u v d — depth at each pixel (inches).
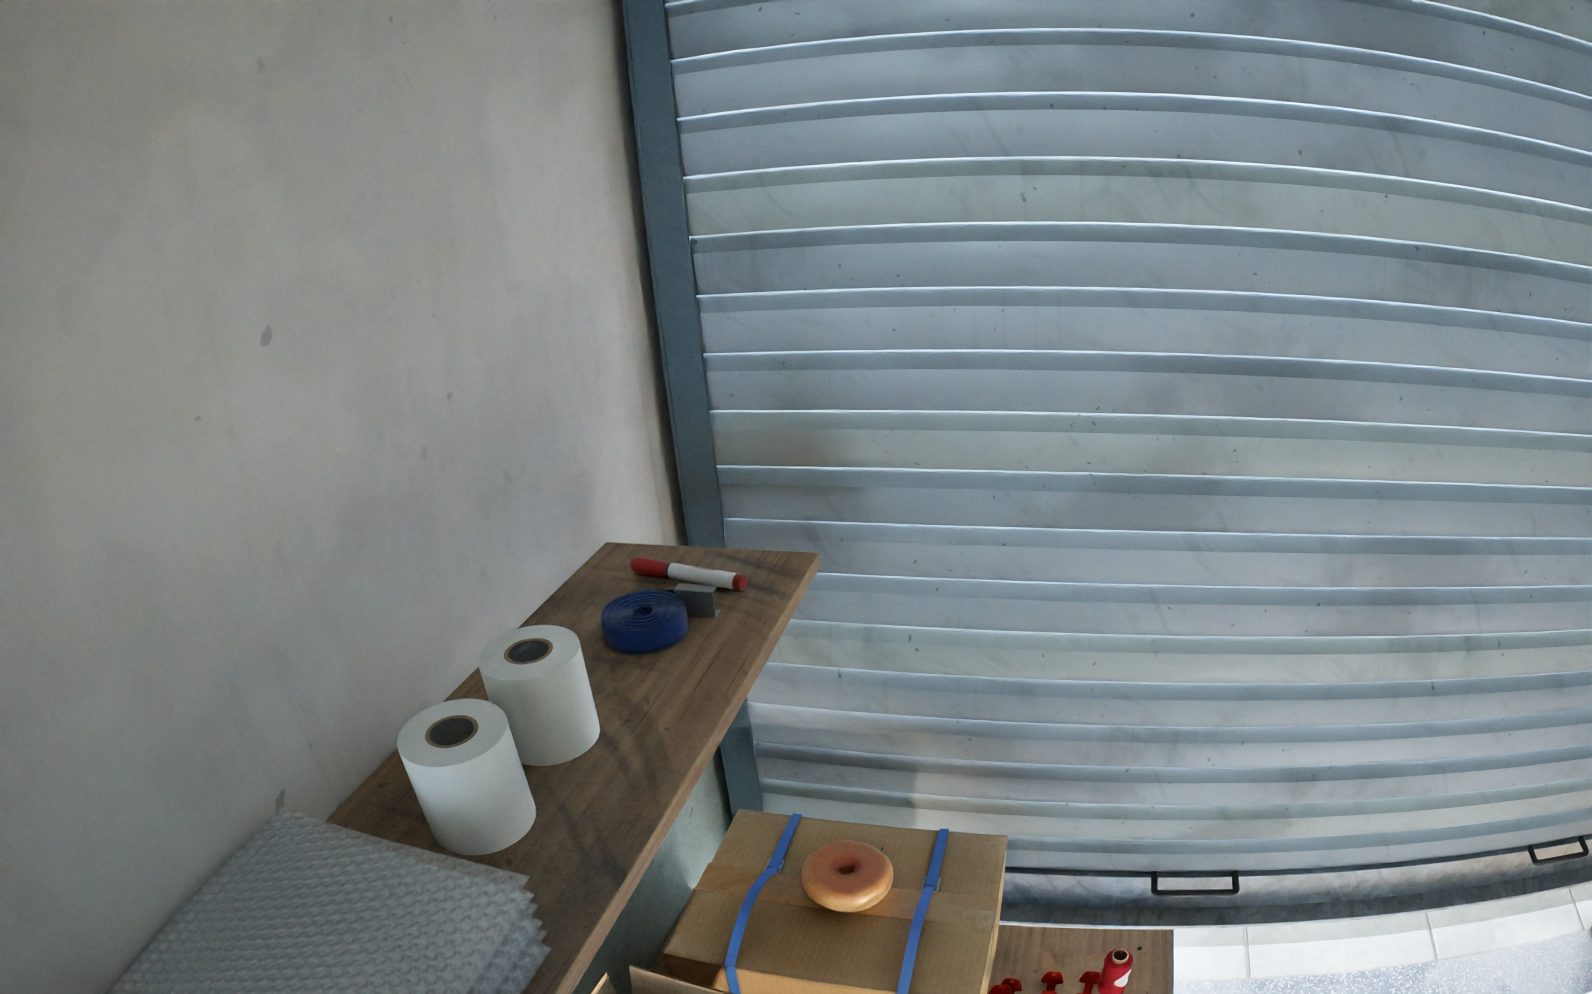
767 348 44.30
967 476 43.85
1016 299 39.69
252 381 21.45
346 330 25.04
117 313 16.72
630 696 29.55
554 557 37.46
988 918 36.39
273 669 22.25
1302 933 70.33
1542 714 37.79
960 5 34.92
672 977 34.02
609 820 23.70
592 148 38.84
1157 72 33.50
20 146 12.96
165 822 17.74
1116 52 33.72
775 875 40.68
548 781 25.46
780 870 40.84
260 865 20.85
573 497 38.91
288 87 21.20
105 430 16.65
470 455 31.65
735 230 42.46
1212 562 41.21
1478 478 35.04
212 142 18.87
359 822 23.61
